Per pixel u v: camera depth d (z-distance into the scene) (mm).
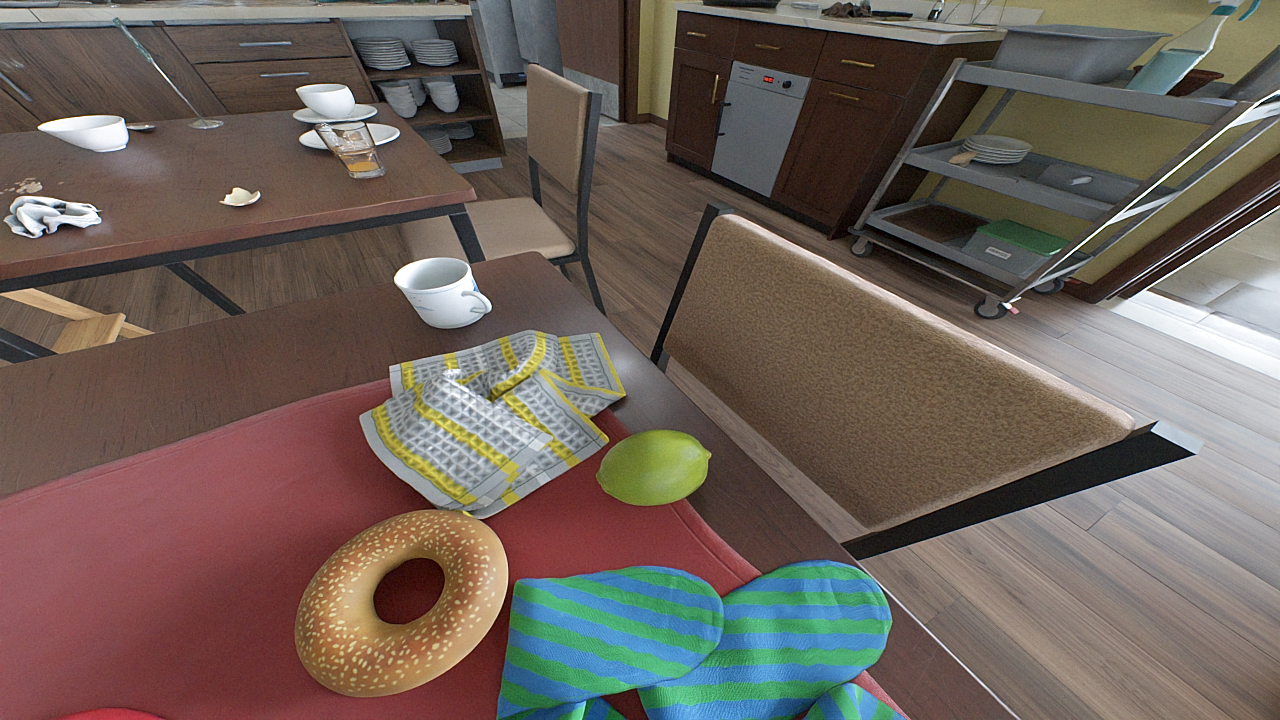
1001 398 263
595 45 3039
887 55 1371
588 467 299
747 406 470
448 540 230
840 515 968
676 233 1960
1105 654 781
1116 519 976
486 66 4028
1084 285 1606
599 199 2220
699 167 2484
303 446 307
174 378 353
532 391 315
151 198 605
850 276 332
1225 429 1179
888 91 1420
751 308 409
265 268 1666
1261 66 989
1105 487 1036
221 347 382
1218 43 1130
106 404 331
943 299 1615
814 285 343
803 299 356
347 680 187
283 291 1556
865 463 367
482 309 394
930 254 1869
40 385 344
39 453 298
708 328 475
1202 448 1129
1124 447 234
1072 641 795
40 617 225
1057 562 902
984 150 1409
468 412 300
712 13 1816
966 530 949
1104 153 1400
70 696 202
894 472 346
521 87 4109
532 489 281
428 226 1101
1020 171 1407
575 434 313
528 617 219
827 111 1634
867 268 1769
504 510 275
